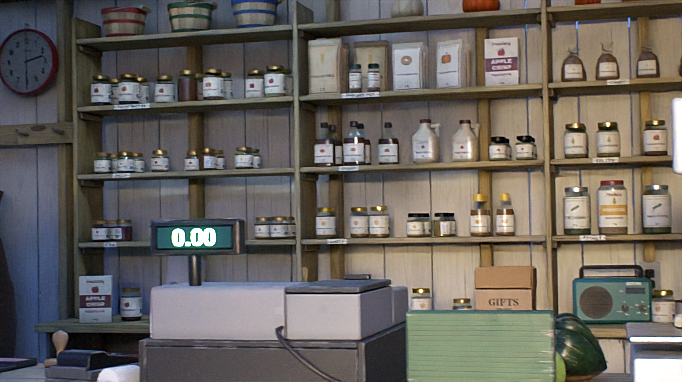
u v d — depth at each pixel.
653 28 4.188
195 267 1.854
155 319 1.848
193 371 1.807
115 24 4.468
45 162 4.855
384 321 1.914
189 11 4.384
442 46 4.158
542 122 4.289
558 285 4.258
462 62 4.100
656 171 4.172
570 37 4.269
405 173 4.427
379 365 1.821
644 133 3.928
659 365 1.644
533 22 4.187
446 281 4.373
